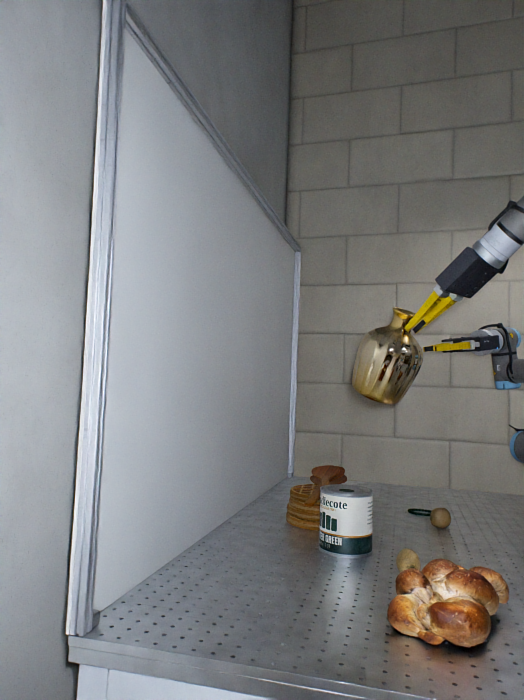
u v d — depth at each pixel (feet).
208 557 3.353
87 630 2.307
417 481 6.782
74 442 3.091
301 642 2.282
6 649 2.628
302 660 2.133
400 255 7.066
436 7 7.191
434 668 2.117
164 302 3.109
